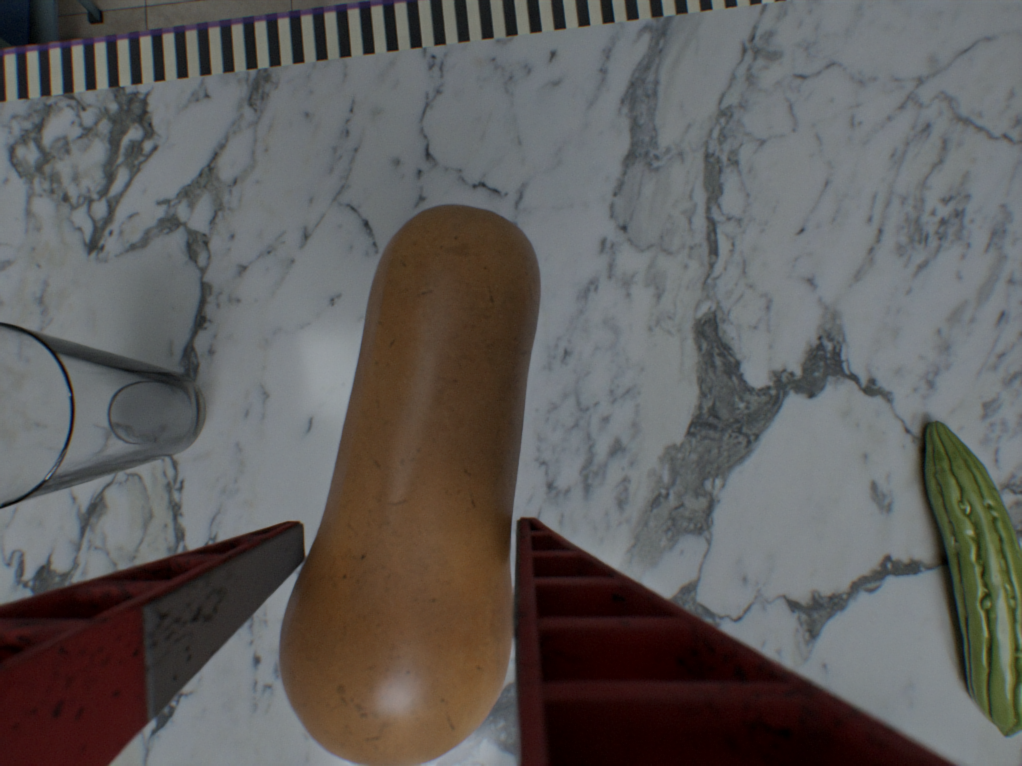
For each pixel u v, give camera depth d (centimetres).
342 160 35.4
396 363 10.7
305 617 10.3
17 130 36.4
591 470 33.4
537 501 33.5
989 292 33.1
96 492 34.6
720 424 33.3
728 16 34.9
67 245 35.8
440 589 10.0
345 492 10.7
